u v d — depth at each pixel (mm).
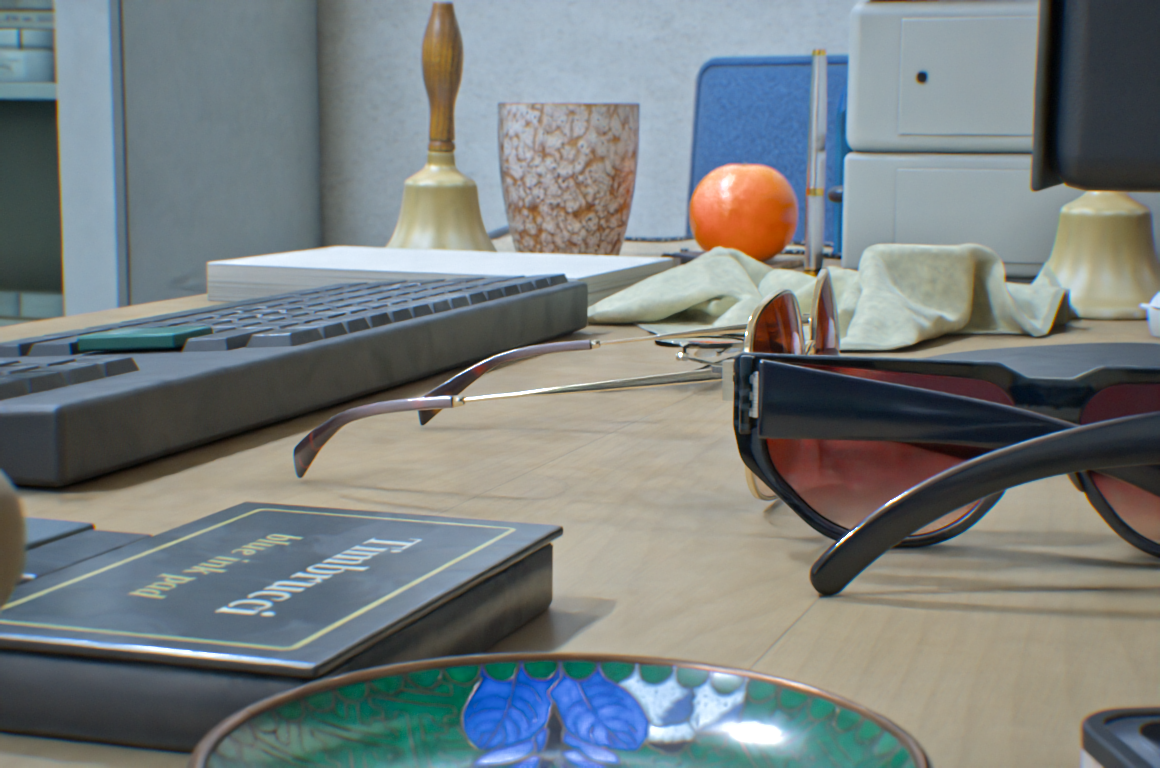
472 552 393
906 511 430
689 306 959
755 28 2233
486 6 2332
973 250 930
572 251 1257
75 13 1988
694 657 383
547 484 558
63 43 1996
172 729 324
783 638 398
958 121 1106
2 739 333
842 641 396
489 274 1017
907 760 277
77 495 538
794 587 440
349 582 368
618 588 438
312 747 296
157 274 2077
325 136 2418
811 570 431
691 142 2205
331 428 540
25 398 558
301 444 552
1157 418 432
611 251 1271
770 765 297
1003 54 1095
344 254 1143
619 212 1264
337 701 307
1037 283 1039
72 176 2012
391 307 773
